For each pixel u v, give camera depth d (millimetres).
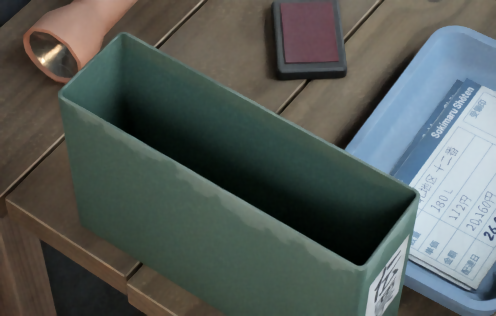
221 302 951
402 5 1157
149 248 962
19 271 1243
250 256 874
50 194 1029
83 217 995
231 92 887
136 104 978
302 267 841
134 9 1152
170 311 966
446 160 1045
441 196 1023
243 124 906
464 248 993
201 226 887
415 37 1134
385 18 1148
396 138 1062
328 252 809
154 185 887
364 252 926
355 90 1097
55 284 1524
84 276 1581
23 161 1049
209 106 917
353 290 821
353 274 807
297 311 888
